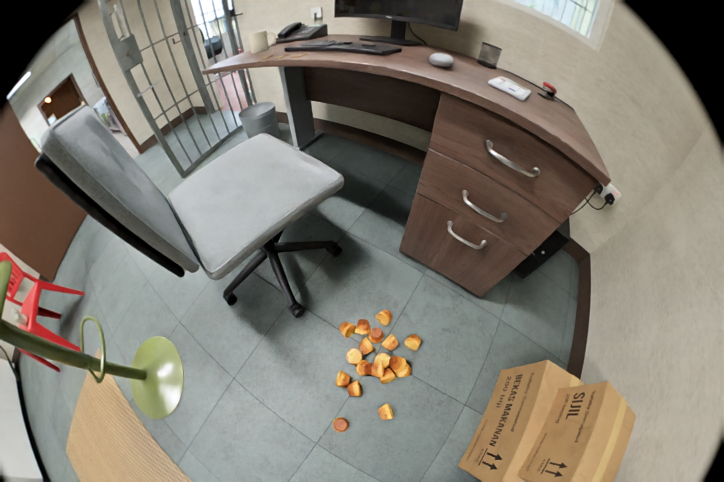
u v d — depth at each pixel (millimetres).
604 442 261
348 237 1045
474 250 717
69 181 133
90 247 1101
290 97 969
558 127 304
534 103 357
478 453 605
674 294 264
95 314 880
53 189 758
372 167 1253
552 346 829
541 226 480
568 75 372
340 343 857
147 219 287
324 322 889
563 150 288
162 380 740
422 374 809
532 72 475
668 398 180
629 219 586
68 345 680
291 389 788
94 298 923
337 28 696
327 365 825
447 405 759
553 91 407
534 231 507
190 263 409
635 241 533
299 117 1126
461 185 553
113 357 790
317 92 996
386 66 362
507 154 401
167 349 816
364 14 489
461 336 863
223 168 592
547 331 858
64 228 1031
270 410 754
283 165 595
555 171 348
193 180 589
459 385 787
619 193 546
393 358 777
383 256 1005
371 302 921
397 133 1165
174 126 1753
